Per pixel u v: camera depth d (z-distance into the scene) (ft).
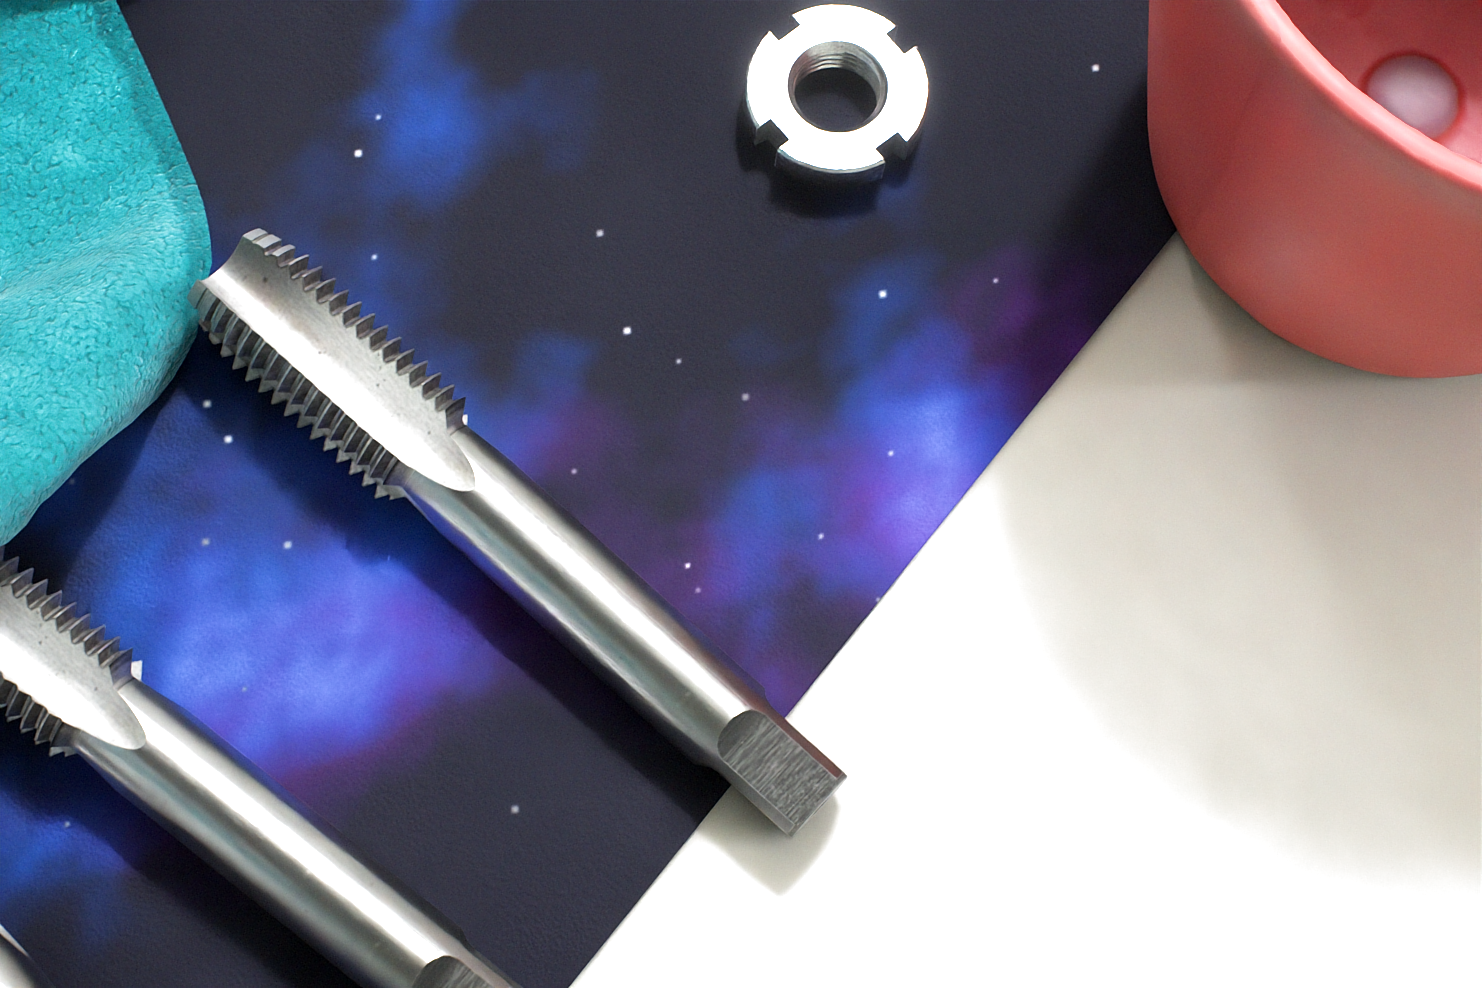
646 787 1.274
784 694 1.289
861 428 1.327
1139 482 1.330
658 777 1.276
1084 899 1.272
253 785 1.221
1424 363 1.295
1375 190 1.081
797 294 1.345
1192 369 1.347
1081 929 1.269
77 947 1.242
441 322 1.332
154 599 1.288
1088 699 1.299
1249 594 1.317
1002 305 1.348
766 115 1.340
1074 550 1.319
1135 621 1.310
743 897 1.265
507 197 1.351
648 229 1.350
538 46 1.374
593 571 1.252
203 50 1.365
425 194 1.350
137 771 1.217
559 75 1.371
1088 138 1.375
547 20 1.379
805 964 1.258
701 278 1.345
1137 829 1.283
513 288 1.339
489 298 1.337
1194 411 1.341
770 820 1.276
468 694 1.282
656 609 1.253
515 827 1.266
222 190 1.345
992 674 1.300
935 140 1.371
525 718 1.280
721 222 1.353
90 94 1.348
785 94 1.344
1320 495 1.332
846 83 1.377
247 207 1.344
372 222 1.345
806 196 1.359
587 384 1.327
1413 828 1.289
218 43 1.367
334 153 1.353
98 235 1.320
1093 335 1.349
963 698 1.296
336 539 1.300
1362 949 1.272
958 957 1.262
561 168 1.357
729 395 1.329
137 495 1.301
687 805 1.273
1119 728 1.296
